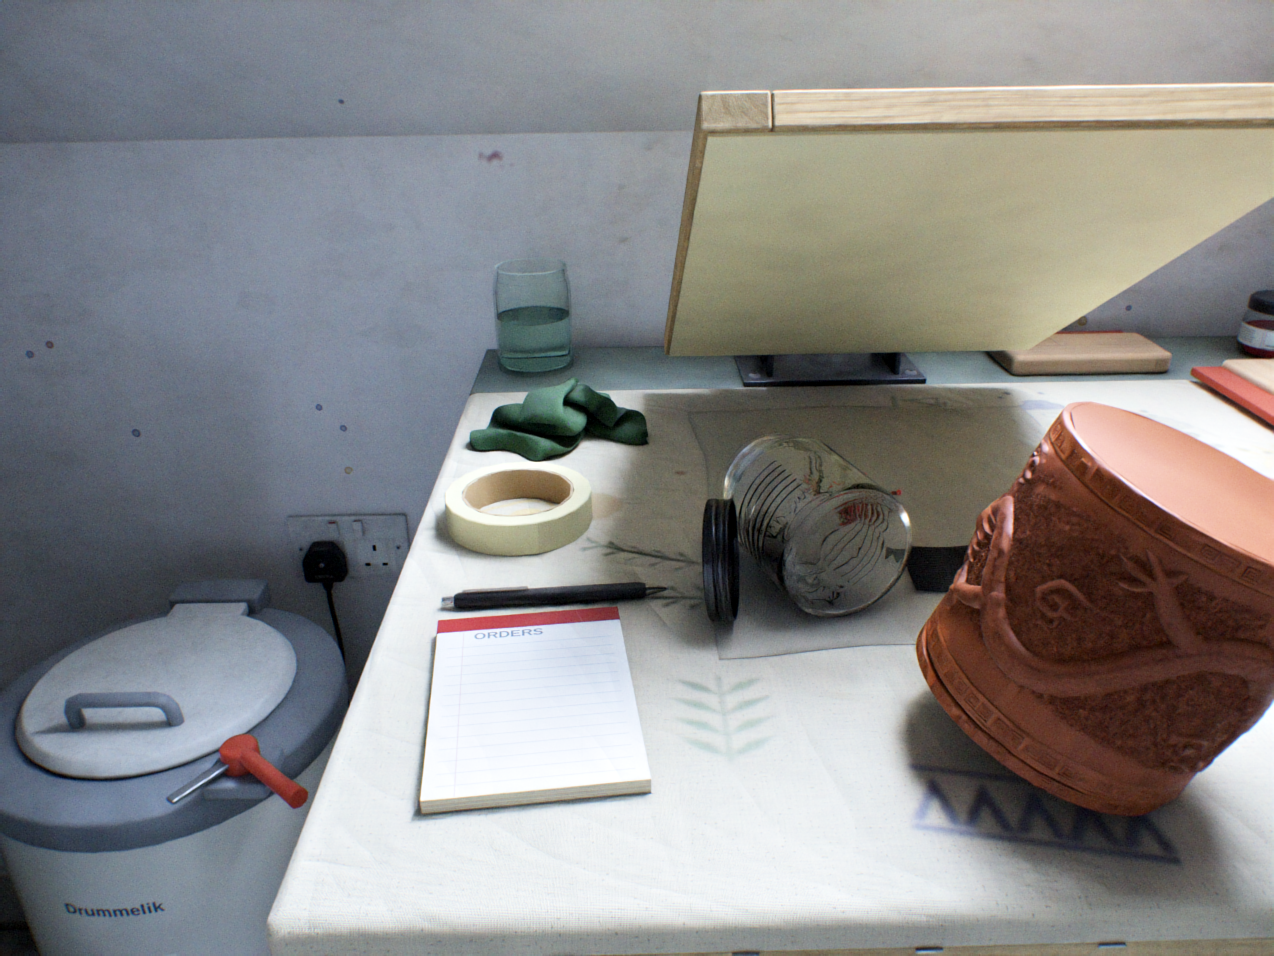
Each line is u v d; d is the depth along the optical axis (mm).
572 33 907
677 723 500
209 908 890
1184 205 573
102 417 1145
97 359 1115
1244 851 418
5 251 1062
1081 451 392
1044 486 408
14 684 988
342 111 986
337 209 1049
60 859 842
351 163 1029
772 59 939
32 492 1185
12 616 1259
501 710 498
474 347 1116
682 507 722
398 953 396
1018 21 905
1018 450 805
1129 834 428
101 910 865
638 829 435
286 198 1043
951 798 449
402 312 1098
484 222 1057
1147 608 372
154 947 888
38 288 1080
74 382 1126
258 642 1017
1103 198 560
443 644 551
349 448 1167
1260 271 1092
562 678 521
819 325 812
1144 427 447
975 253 647
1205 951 408
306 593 1251
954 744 483
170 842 848
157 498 1191
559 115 997
